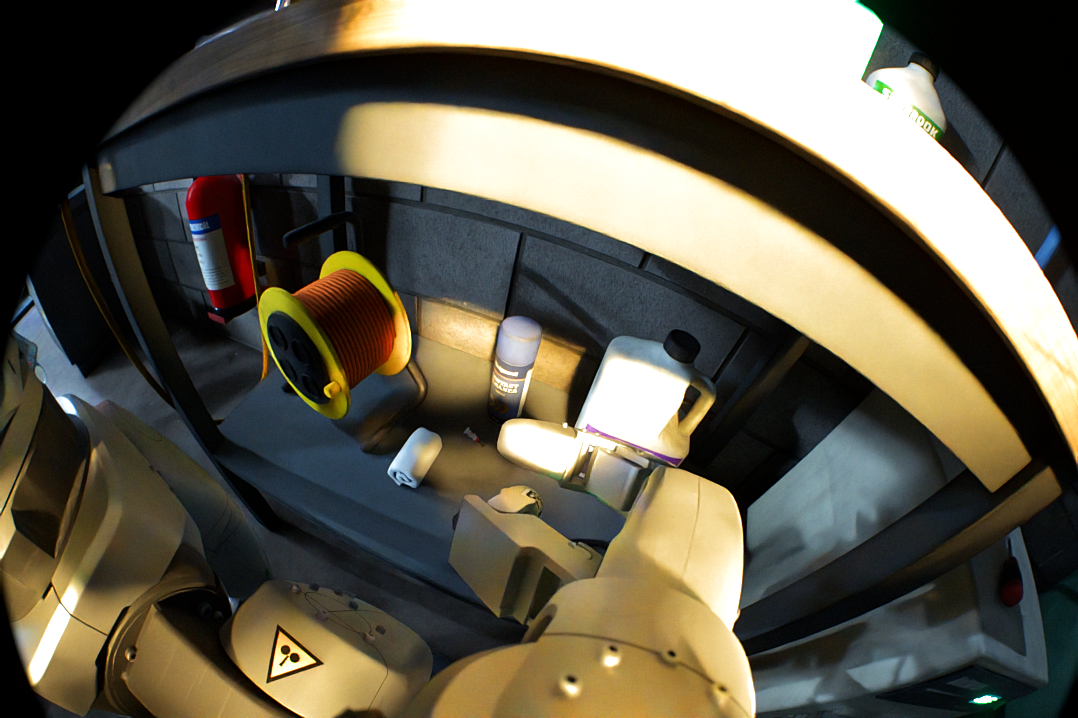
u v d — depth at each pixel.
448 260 0.650
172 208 0.629
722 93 0.058
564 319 0.682
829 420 0.628
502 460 0.661
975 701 0.253
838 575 0.249
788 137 0.060
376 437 0.607
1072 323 0.190
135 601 0.084
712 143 0.087
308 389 0.526
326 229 0.426
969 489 0.145
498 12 0.051
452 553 0.135
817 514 0.554
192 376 0.943
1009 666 0.176
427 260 0.660
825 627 0.272
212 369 0.979
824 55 0.063
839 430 0.562
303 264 0.739
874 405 0.479
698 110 0.080
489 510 0.128
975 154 0.165
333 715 0.116
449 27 0.055
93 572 0.061
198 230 0.505
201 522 0.237
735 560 0.092
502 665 0.051
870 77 0.165
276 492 0.527
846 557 0.248
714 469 0.839
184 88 0.057
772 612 0.316
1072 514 0.378
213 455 0.524
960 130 0.156
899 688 0.272
